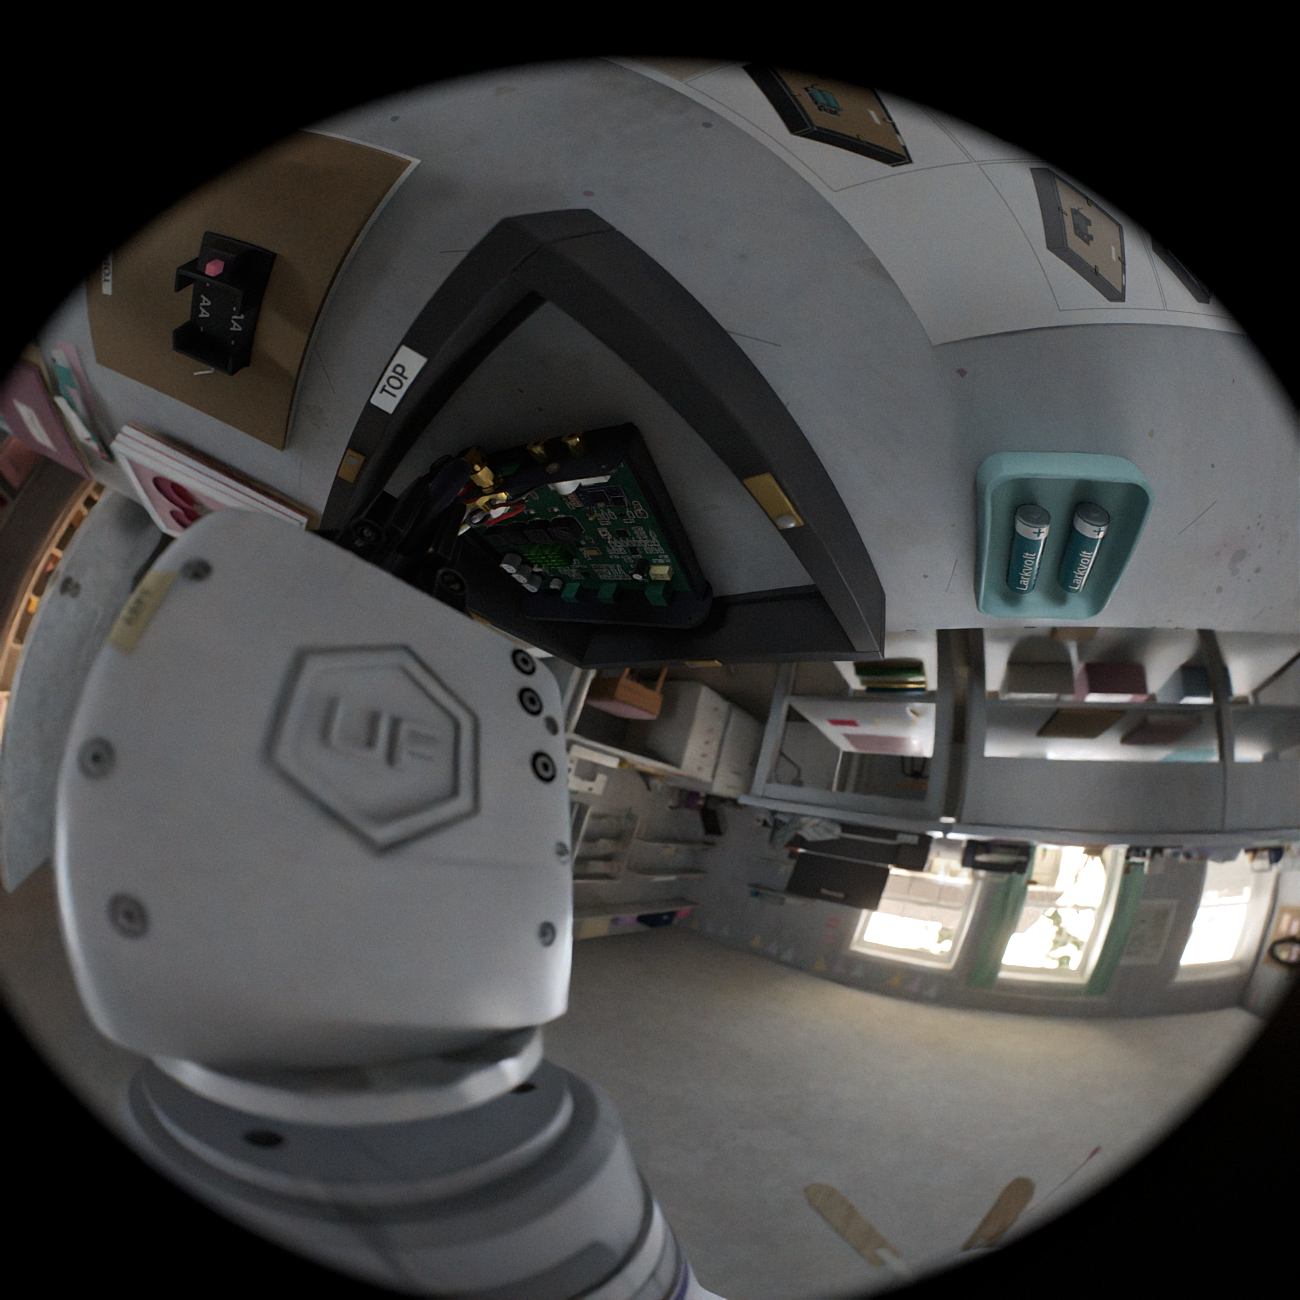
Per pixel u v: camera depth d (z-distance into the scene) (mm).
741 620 235
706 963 2727
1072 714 719
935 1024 1531
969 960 1917
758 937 3119
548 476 126
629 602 239
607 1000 1859
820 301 59
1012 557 115
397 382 73
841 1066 1208
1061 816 640
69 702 453
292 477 179
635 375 104
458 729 72
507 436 143
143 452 95
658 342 59
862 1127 665
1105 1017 784
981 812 799
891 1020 1694
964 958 1953
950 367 64
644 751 2931
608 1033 1483
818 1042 1495
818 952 2734
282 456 156
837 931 2737
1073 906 1641
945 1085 825
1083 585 102
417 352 63
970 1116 509
